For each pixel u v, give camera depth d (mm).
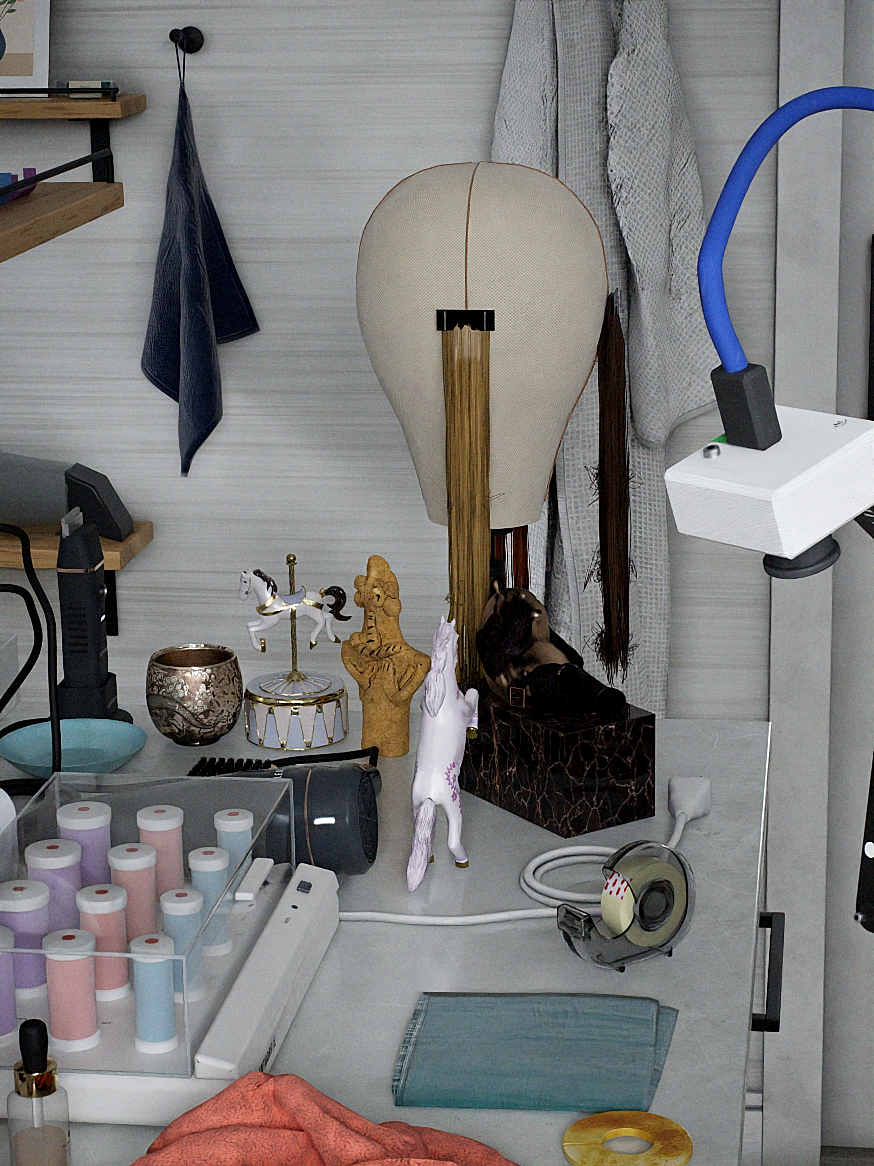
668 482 570
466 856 1850
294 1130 1340
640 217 2800
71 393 3118
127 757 2041
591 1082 1498
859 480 557
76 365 3108
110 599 3173
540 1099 1484
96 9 2997
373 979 1665
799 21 2876
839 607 3092
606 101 2826
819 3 2868
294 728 2104
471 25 2941
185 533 3142
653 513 2999
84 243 3069
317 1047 1569
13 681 2046
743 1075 1523
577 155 2803
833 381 2971
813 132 2904
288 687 2118
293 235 3031
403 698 2063
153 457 3124
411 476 3084
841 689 3118
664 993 1637
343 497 3103
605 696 1919
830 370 2969
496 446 2044
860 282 2992
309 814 1784
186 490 3128
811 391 2978
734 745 2102
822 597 3037
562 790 1894
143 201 3046
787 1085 3198
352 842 1781
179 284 3014
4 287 3096
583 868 1846
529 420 2038
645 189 2799
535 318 1993
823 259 2938
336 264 3033
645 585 3024
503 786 1959
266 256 3042
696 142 2939
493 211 1985
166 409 3106
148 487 3134
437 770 1804
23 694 3225
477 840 1904
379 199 3006
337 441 3086
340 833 1780
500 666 1949
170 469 3124
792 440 566
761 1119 3217
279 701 2101
